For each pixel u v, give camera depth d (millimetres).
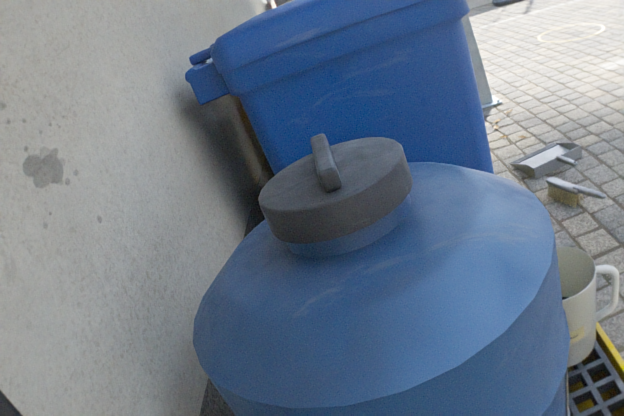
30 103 462
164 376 554
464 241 380
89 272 485
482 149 870
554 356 401
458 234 390
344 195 392
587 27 3492
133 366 500
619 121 1908
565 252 869
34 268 401
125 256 568
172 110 876
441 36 779
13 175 408
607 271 791
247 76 808
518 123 2316
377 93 827
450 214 417
